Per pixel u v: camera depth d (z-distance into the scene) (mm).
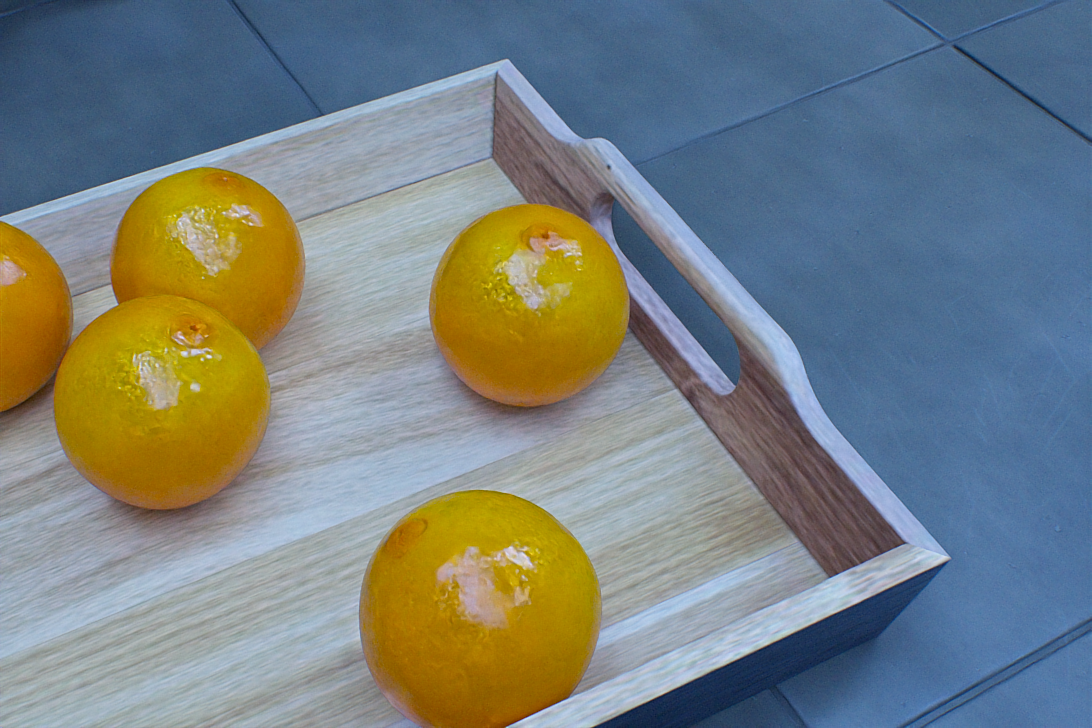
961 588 569
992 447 620
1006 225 722
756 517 583
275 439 623
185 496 566
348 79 836
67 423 555
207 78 843
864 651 550
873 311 682
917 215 730
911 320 677
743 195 747
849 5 871
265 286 616
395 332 667
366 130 722
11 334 597
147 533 589
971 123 783
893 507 531
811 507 564
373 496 598
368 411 632
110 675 542
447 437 620
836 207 737
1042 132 775
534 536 483
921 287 693
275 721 525
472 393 638
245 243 610
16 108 829
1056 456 615
